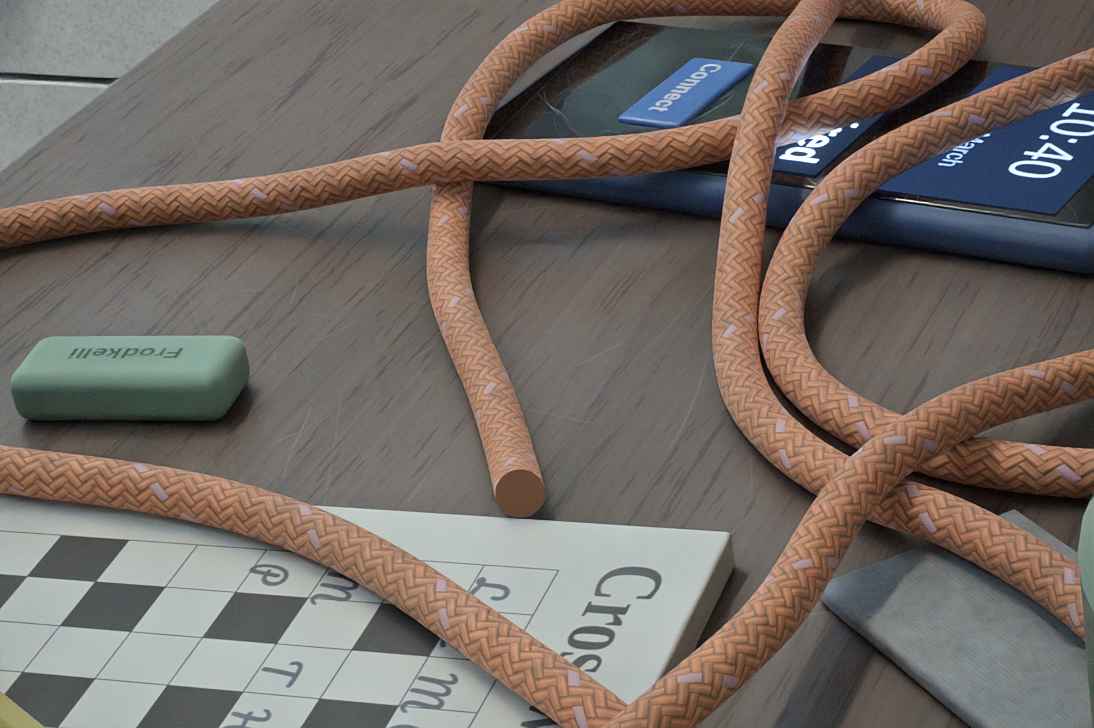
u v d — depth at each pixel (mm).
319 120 655
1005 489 472
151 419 536
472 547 470
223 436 529
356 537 461
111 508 497
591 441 509
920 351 521
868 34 655
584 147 576
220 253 599
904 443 459
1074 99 585
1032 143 569
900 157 558
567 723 413
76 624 465
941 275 546
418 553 470
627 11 653
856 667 437
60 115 1407
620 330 544
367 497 502
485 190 609
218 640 455
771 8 665
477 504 495
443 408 527
